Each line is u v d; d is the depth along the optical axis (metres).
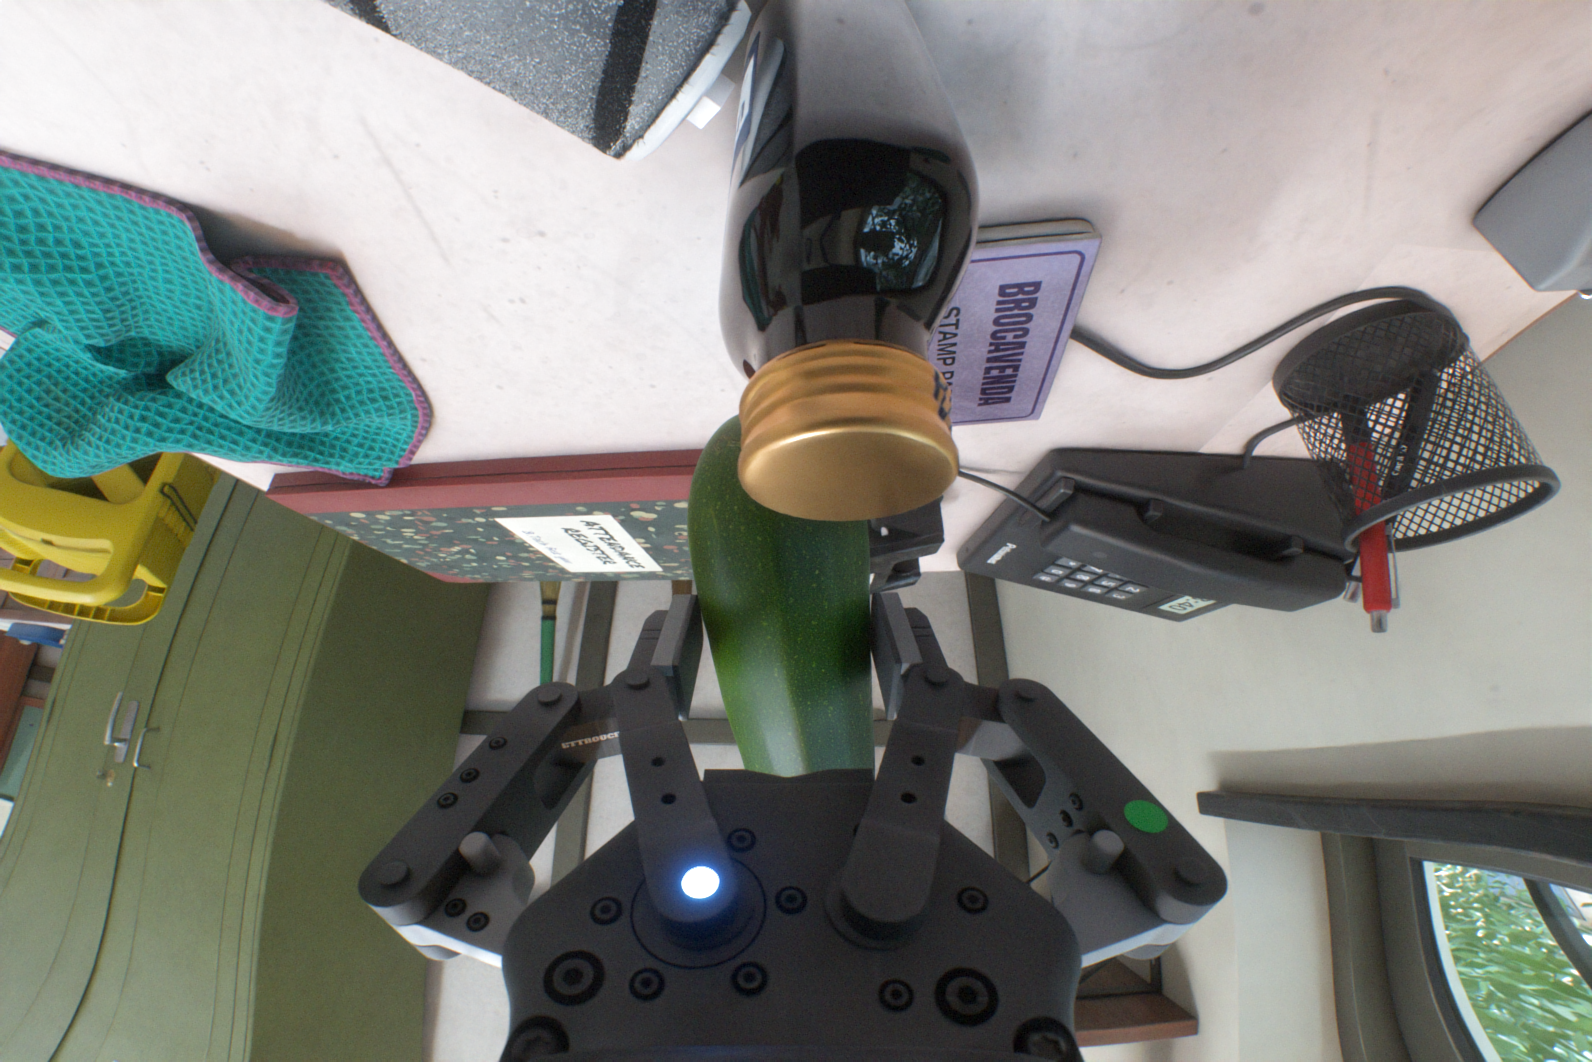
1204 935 0.469
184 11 0.101
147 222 0.157
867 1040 0.059
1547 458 0.197
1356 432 0.211
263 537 1.112
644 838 0.082
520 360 0.247
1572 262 0.116
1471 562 0.243
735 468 0.142
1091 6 0.108
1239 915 0.429
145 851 0.828
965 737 0.121
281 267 0.185
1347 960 0.372
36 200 0.139
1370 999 0.349
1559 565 0.193
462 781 0.098
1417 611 0.281
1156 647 0.611
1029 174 0.157
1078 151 0.148
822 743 0.149
